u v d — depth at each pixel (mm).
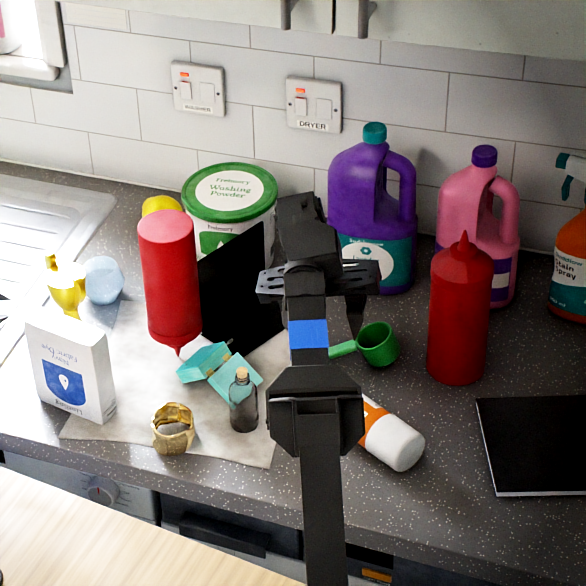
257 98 2231
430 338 1977
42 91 2407
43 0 2277
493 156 1968
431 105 2111
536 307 2101
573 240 1987
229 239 2158
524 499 1831
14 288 2272
